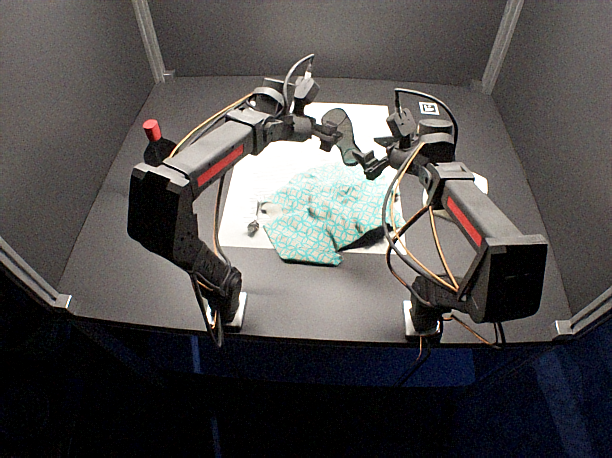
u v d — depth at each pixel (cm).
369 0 113.8
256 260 92.7
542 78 96.8
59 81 83.4
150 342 143.8
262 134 63.1
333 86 135.5
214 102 131.1
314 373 136.6
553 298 84.2
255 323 83.1
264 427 145.4
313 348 142.4
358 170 108.6
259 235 97.0
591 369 151.4
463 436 139.9
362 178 107.1
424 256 92.5
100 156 107.0
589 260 76.3
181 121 125.3
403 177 108.2
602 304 66.8
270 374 136.6
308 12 119.0
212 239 96.5
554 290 85.5
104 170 109.9
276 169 110.7
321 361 139.3
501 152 114.7
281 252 93.4
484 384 117.0
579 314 73.4
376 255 93.0
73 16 84.1
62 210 90.1
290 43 129.0
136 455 136.9
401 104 129.0
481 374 155.2
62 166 88.9
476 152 114.5
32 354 126.7
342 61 133.5
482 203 52.9
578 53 78.4
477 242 49.9
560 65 87.0
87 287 88.4
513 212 100.2
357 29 122.7
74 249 95.1
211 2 117.3
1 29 61.1
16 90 68.7
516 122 114.3
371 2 114.3
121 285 88.8
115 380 155.9
